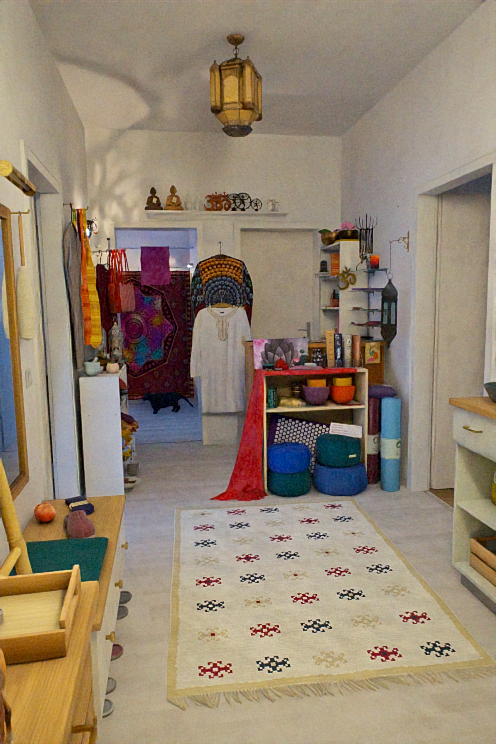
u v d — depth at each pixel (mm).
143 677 2026
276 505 3719
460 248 3778
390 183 4145
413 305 3806
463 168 3121
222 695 1926
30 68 2812
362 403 4049
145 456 4992
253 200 5148
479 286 3836
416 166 3718
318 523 3402
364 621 2352
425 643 2193
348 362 4055
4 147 2279
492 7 2825
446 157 3328
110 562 1999
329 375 4200
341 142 5210
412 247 3780
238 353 5175
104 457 3810
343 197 5211
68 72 3678
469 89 3058
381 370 4311
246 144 5073
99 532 2265
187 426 6196
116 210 4961
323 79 3861
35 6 2865
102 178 4908
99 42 3267
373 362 4271
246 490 3957
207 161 5036
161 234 9093
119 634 2293
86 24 3056
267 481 3960
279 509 3645
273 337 5556
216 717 1824
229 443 5393
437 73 3398
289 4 2885
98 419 3770
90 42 3265
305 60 3554
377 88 4039
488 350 2944
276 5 2892
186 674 2031
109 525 2336
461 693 1917
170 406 7436
